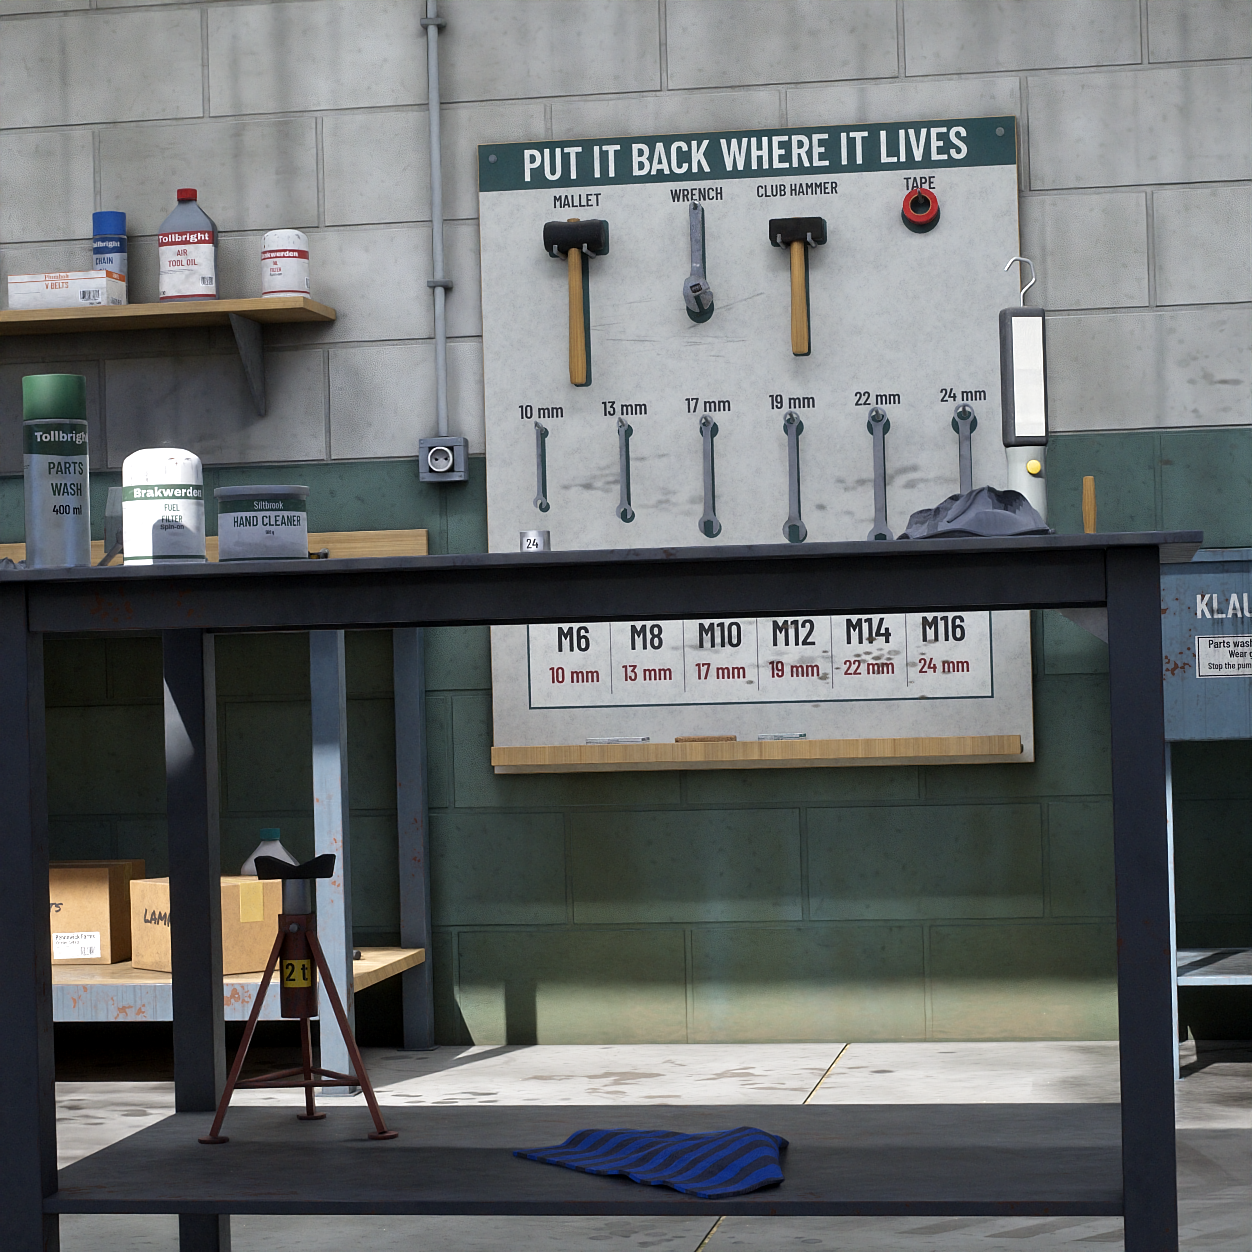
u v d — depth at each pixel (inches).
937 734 228.09
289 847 237.02
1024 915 227.92
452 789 235.06
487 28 234.63
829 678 229.40
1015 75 228.28
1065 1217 157.47
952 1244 151.23
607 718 232.11
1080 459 227.34
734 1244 152.83
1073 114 227.45
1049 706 227.68
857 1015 229.94
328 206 236.62
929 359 228.24
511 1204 118.66
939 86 229.06
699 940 231.88
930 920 229.15
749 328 230.43
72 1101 209.81
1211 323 225.81
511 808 234.31
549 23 233.86
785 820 230.82
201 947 144.65
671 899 232.21
